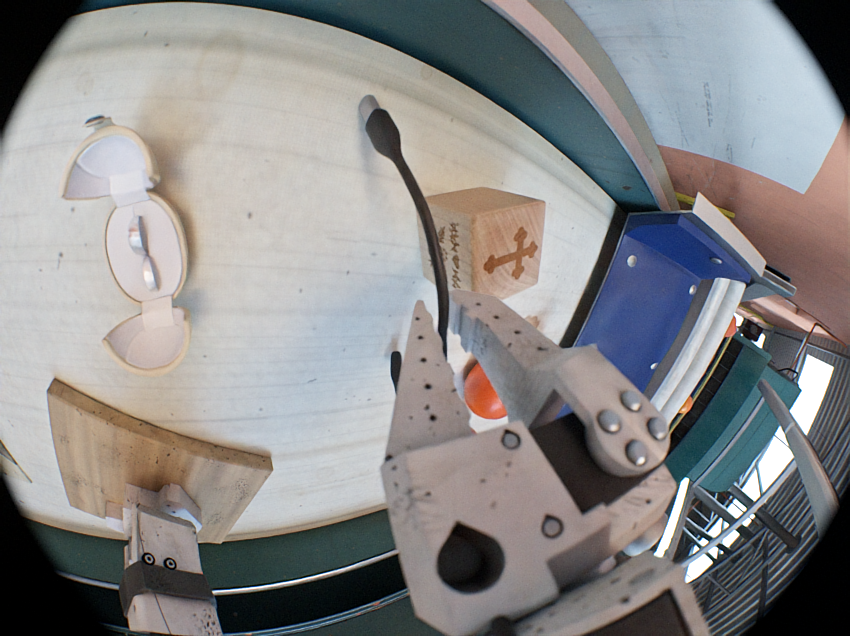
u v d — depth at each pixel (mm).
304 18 75
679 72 658
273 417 159
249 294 120
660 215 199
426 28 80
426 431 61
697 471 1769
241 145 89
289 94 88
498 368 90
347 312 155
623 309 277
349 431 202
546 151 176
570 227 232
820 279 920
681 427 2922
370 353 177
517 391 80
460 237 119
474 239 112
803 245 898
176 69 55
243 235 107
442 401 68
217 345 120
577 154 182
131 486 95
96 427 74
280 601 547
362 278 150
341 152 113
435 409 66
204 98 70
